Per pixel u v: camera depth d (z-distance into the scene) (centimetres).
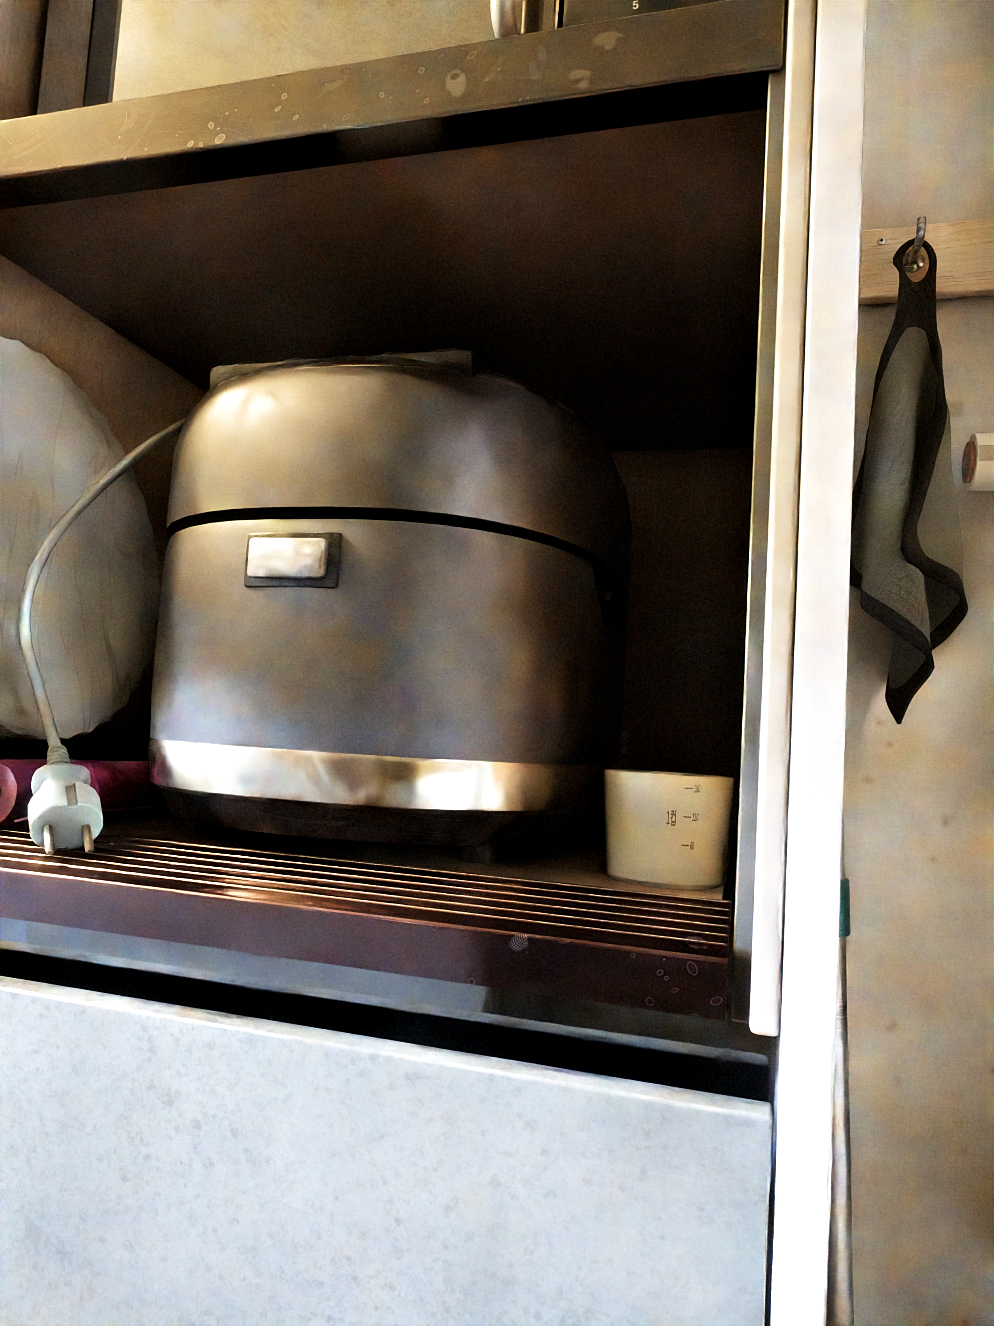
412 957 39.9
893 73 96.7
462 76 44.4
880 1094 87.8
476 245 58.7
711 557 94.1
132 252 62.3
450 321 69.6
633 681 95.1
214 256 62.1
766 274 39.6
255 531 48.8
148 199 55.8
